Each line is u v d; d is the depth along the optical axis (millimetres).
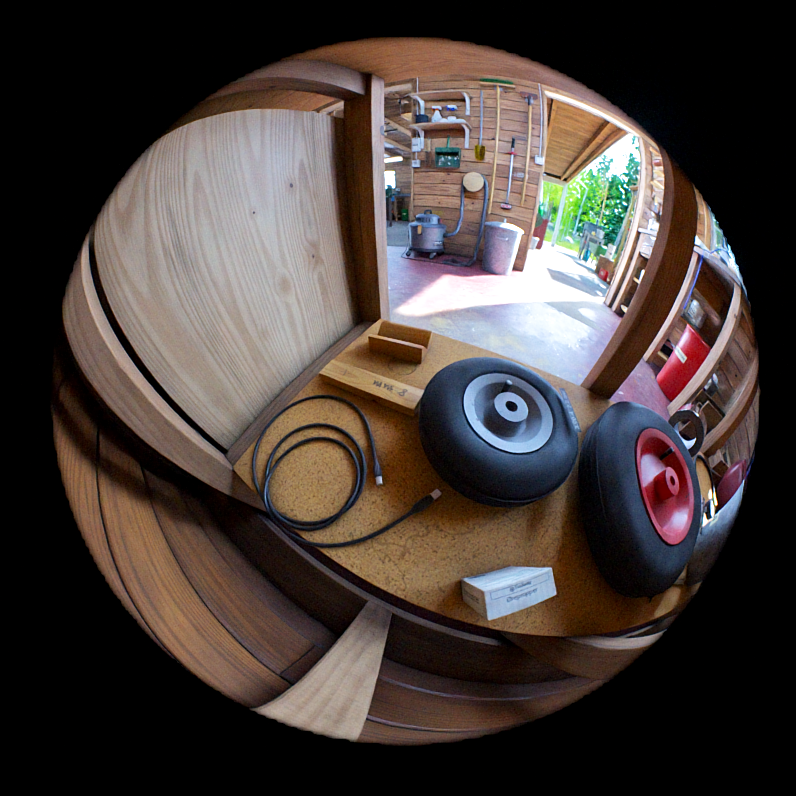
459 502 254
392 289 1187
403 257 1742
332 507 247
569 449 228
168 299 153
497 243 1322
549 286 1469
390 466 290
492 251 1397
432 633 212
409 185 4757
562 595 146
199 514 272
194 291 186
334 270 429
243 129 84
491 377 319
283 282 326
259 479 263
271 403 387
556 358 775
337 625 217
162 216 85
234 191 155
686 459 157
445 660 169
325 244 369
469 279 1359
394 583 185
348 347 472
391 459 298
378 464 282
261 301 302
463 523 234
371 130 206
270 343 356
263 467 277
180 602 58
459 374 316
